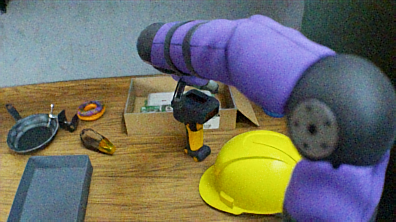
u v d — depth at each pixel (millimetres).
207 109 705
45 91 1038
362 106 172
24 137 875
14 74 978
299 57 216
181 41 341
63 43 938
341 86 180
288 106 220
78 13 880
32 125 921
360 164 186
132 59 1012
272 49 232
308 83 200
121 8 893
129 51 992
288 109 219
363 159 182
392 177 1230
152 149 857
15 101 1045
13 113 914
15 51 921
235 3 923
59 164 762
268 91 233
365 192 190
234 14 947
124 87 1071
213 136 908
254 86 246
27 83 1012
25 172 691
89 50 969
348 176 186
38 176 739
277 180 593
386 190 1274
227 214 675
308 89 197
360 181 186
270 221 656
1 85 997
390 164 1254
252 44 247
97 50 974
